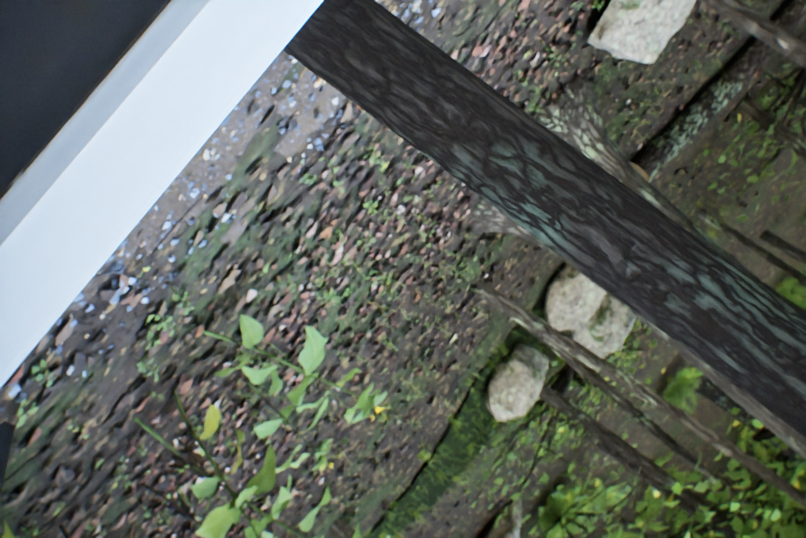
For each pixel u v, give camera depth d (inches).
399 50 17.92
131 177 5.93
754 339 16.89
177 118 5.95
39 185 5.24
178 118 5.96
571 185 17.41
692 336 17.19
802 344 16.92
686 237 17.51
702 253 17.34
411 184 188.00
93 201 5.72
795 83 340.36
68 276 6.06
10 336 5.92
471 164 17.65
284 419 179.61
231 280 134.26
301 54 18.33
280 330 175.46
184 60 5.57
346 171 148.56
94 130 5.28
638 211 17.41
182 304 116.58
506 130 17.63
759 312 17.02
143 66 5.34
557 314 321.80
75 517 143.49
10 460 109.42
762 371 16.90
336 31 17.97
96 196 5.72
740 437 780.34
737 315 16.95
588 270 17.60
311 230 153.02
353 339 216.40
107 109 5.30
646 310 17.41
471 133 17.61
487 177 17.62
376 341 227.01
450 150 17.73
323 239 160.37
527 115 18.09
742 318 16.94
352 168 149.65
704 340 17.10
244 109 103.92
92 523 148.62
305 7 6.47
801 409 16.83
